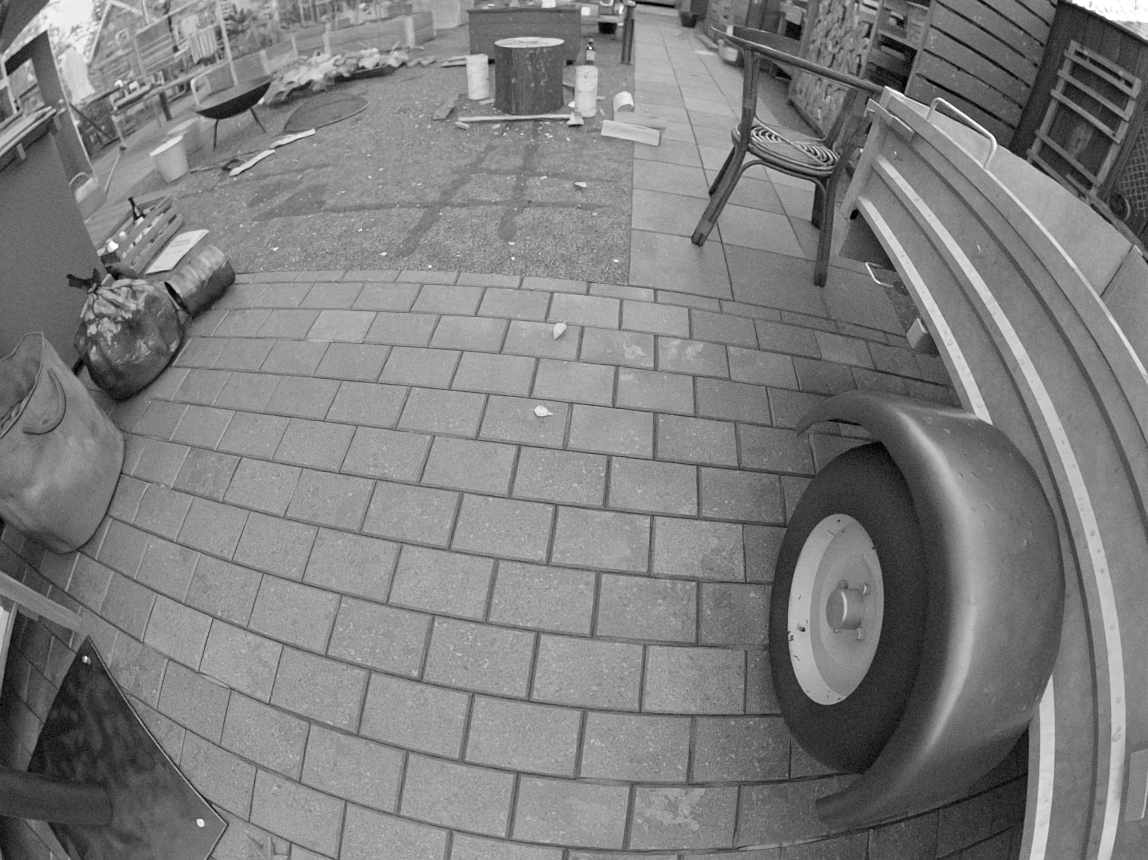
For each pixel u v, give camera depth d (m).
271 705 0.746
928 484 0.406
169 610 0.818
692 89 2.951
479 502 1.027
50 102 1.640
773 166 1.300
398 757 0.720
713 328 1.360
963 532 0.356
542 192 1.799
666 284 1.465
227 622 0.833
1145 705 0.147
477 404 1.174
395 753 0.723
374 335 1.306
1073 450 0.352
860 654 0.569
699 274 1.506
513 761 0.733
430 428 1.130
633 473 1.078
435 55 3.658
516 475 1.067
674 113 2.519
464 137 2.181
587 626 0.886
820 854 0.598
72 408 0.806
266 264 1.539
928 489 0.405
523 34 2.977
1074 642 0.292
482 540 0.978
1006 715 0.300
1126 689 0.185
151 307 1.120
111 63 6.672
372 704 0.773
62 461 0.756
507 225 1.647
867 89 0.920
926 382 1.301
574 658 0.848
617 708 0.796
